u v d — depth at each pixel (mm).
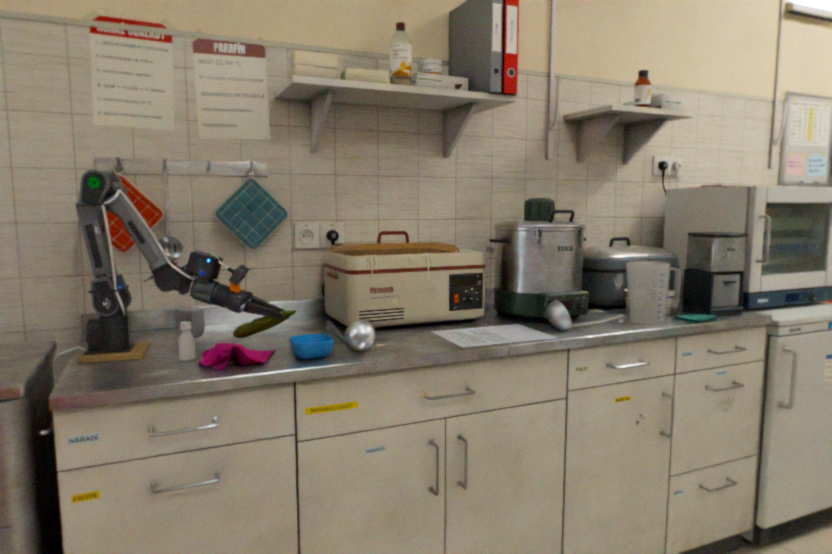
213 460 1290
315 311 1944
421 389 1483
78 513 1191
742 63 2653
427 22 2014
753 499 2120
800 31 2787
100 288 1394
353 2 1903
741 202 2133
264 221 1809
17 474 1190
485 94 1833
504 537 1642
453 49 2020
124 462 1216
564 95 2277
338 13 1887
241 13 1768
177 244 1726
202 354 1389
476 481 1583
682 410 1880
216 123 1771
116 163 1672
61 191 1628
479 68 1869
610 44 2341
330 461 1403
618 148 2415
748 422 2021
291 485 1370
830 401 2167
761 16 2670
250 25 1782
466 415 1547
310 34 1858
